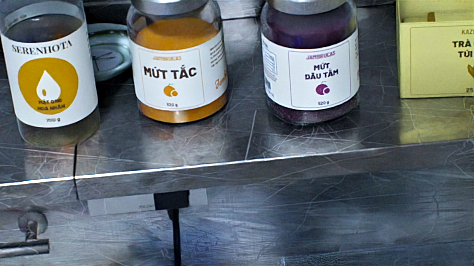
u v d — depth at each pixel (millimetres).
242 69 1304
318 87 1190
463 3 1264
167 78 1200
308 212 1529
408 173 1509
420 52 1215
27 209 1503
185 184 1187
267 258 1559
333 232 1545
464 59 1216
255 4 1380
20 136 1236
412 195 1525
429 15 1259
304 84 1189
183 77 1200
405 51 1215
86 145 1216
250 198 1514
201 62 1199
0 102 1287
